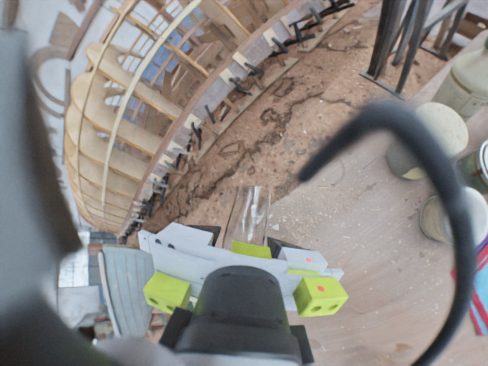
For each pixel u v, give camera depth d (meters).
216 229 0.151
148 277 0.941
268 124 1.250
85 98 0.538
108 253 0.613
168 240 0.091
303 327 0.051
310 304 0.058
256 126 1.333
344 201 0.202
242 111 1.472
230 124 1.558
